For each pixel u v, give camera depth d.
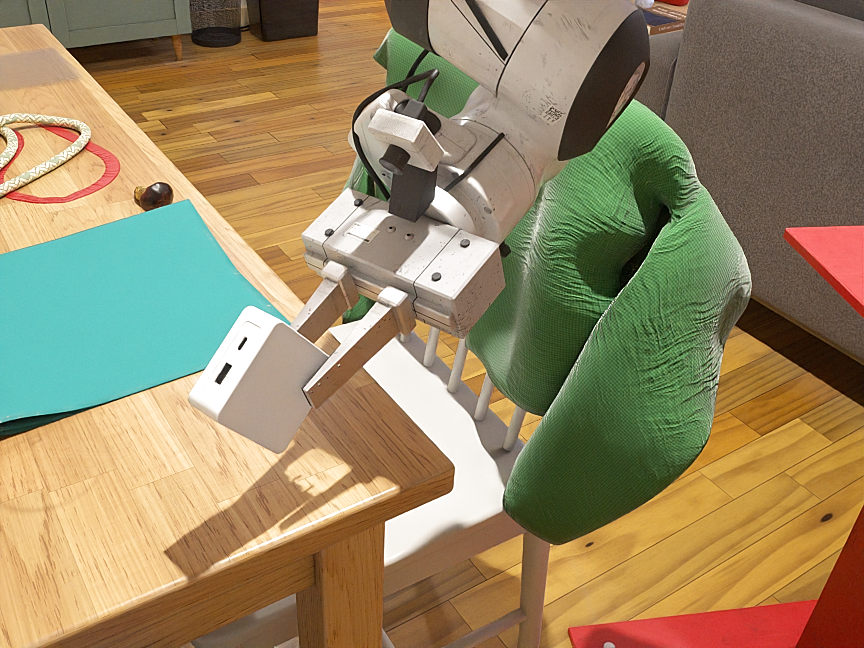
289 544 0.539
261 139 2.908
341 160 2.798
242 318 0.495
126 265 0.769
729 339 2.058
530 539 1.041
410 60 1.013
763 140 1.813
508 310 0.959
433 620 1.362
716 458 1.709
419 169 0.542
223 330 0.712
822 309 1.803
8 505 0.544
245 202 2.519
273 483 0.573
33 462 0.577
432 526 0.925
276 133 2.957
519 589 1.421
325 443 0.607
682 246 0.779
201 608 0.594
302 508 0.556
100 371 0.656
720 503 1.606
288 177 2.673
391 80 1.043
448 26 0.540
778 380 1.933
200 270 0.779
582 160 0.788
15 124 1.049
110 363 0.665
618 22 0.516
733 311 0.859
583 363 0.836
